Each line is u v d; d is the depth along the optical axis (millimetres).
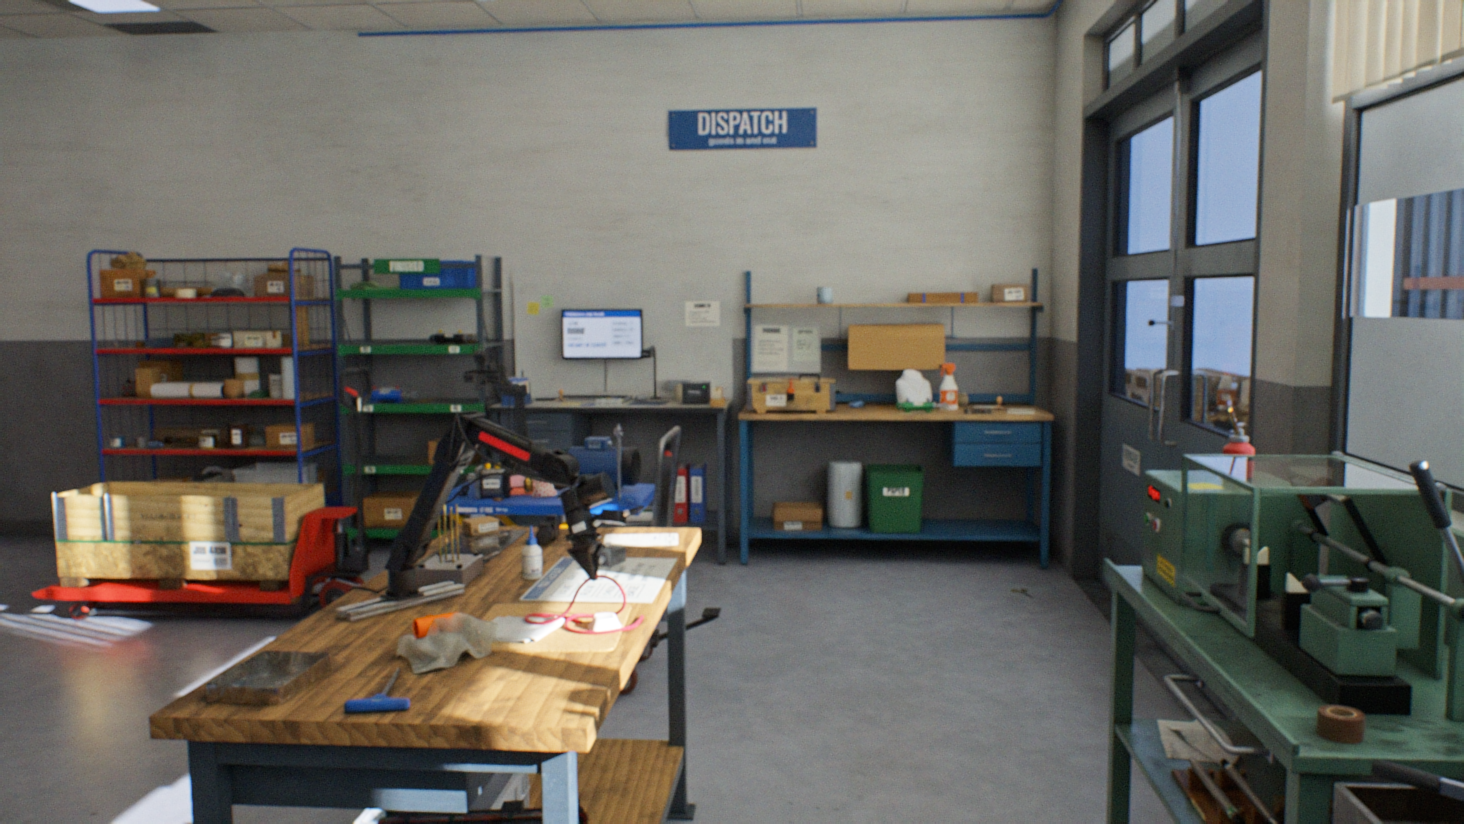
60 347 7492
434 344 6916
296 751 1970
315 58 7155
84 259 7417
